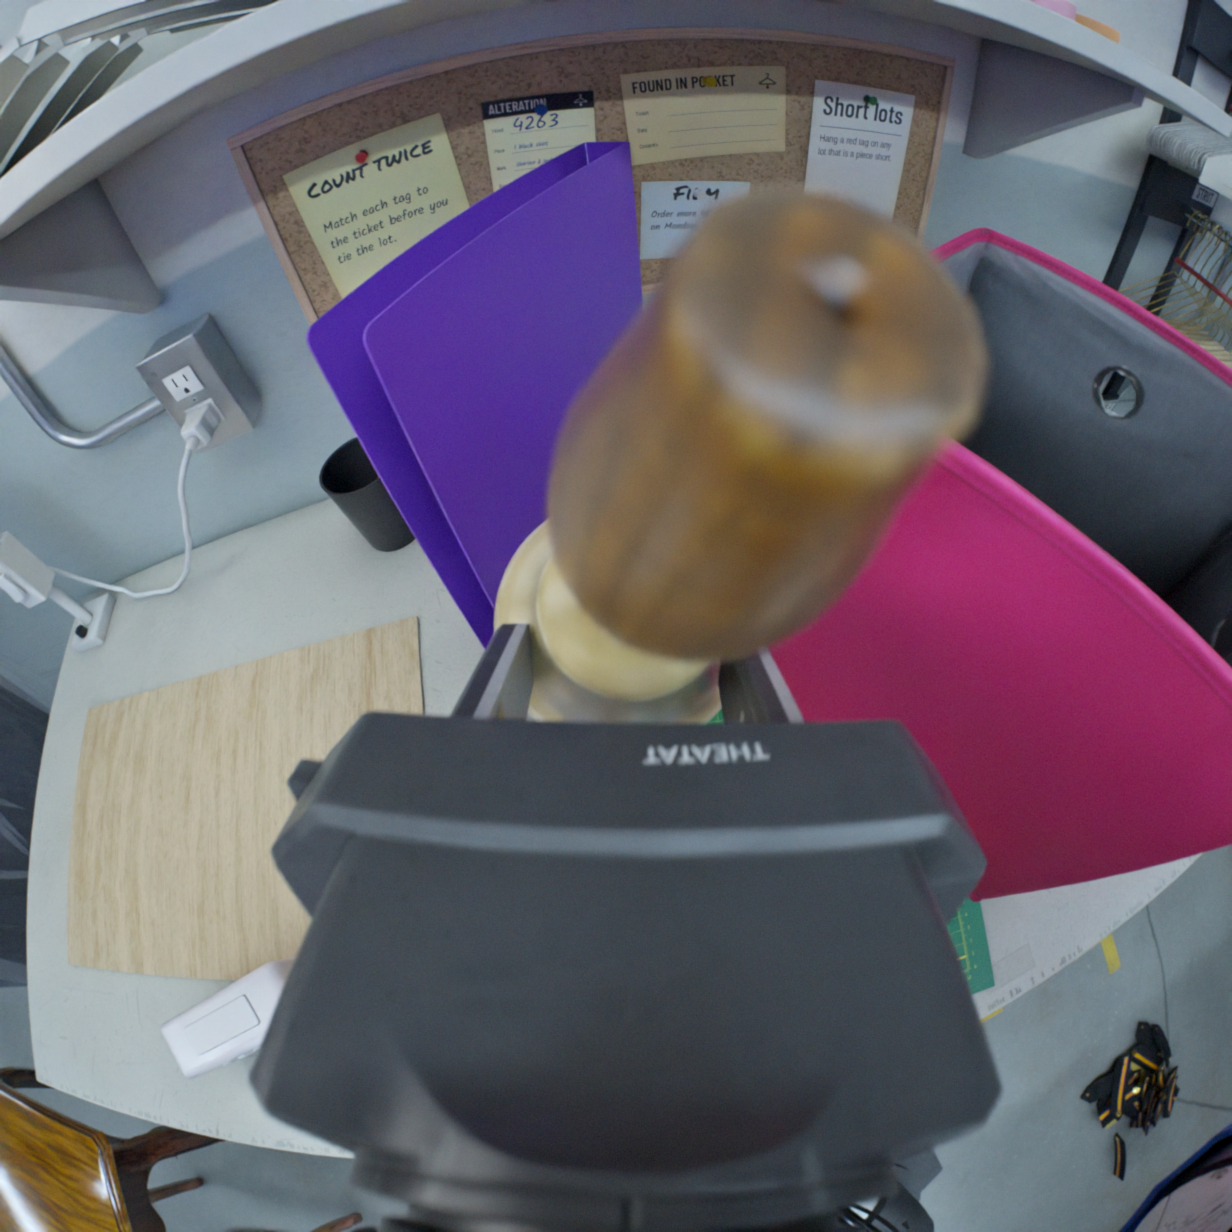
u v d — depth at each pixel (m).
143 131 0.150
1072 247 0.457
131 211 0.260
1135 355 0.230
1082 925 0.271
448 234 0.208
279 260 0.344
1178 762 0.122
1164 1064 0.616
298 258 0.351
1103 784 0.158
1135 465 0.271
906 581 0.198
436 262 0.209
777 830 0.065
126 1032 0.274
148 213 0.269
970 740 0.221
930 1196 0.630
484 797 0.070
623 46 0.270
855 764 0.075
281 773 0.403
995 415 0.350
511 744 0.080
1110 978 0.809
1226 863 0.845
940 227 0.441
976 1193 0.600
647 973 0.050
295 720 0.428
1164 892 0.876
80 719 0.452
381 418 0.215
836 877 0.060
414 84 0.264
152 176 0.247
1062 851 0.194
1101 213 0.408
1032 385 0.308
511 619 0.163
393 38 0.234
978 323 0.312
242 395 0.416
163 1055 0.268
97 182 0.223
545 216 0.222
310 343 0.166
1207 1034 0.605
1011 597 0.159
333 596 0.498
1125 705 0.136
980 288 0.293
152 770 0.410
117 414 0.400
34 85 0.096
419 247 0.196
